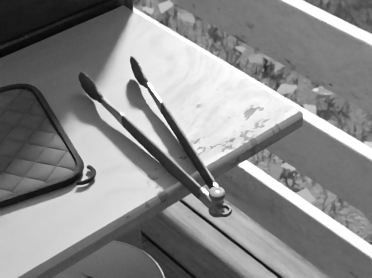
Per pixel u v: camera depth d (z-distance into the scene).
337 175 1.643
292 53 1.585
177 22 3.819
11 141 0.911
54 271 0.791
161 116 0.954
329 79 1.537
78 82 1.011
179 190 0.864
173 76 1.016
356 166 1.587
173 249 2.015
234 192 1.967
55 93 0.994
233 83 1.001
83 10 1.126
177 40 1.080
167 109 0.928
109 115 0.958
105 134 0.931
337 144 1.602
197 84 1.002
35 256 0.789
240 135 0.923
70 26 1.120
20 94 0.981
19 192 0.846
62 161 0.883
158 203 0.850
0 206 0.838
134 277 1.220
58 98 0.986
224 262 1.979
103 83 1.008
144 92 0.991
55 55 1.059
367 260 1.687
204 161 0.890
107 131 0.935
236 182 1.941
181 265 1.977
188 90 0.992
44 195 0.855
